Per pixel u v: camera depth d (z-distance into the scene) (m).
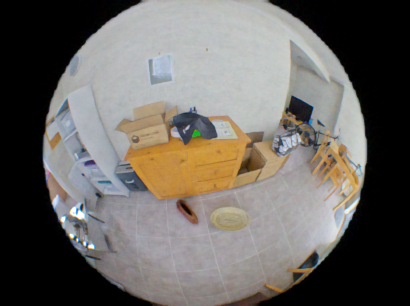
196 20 0.346
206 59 0.674
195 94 0.893
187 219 0.903
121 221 0.822
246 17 0.283
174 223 0.946
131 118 0.874
